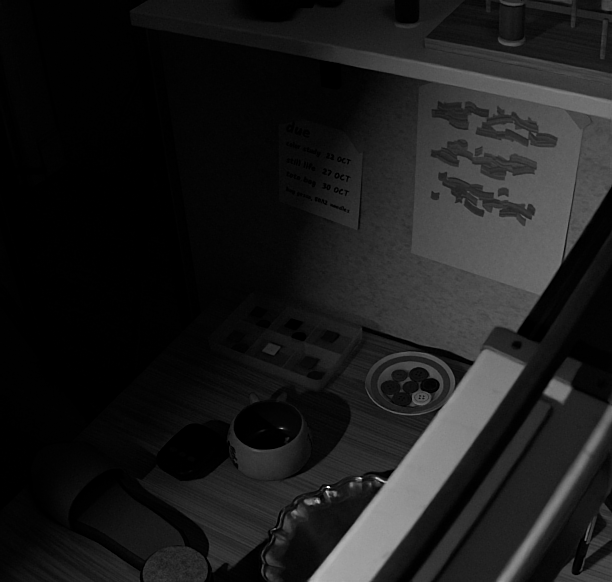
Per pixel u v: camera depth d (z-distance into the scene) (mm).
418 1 948
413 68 896
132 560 1045
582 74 830
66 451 1134
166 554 918
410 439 1193
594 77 824
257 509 1120
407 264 1300
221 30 1007
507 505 413
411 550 383
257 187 1389
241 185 1406
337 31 965
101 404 1992
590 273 456
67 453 1131
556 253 1145
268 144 1334
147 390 1318
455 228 1218
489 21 929
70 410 2091
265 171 1364
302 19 1000
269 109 1300
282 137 1311
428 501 427
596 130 1034
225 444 1218
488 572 393
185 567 902
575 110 819
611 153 1037
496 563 394
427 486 433
